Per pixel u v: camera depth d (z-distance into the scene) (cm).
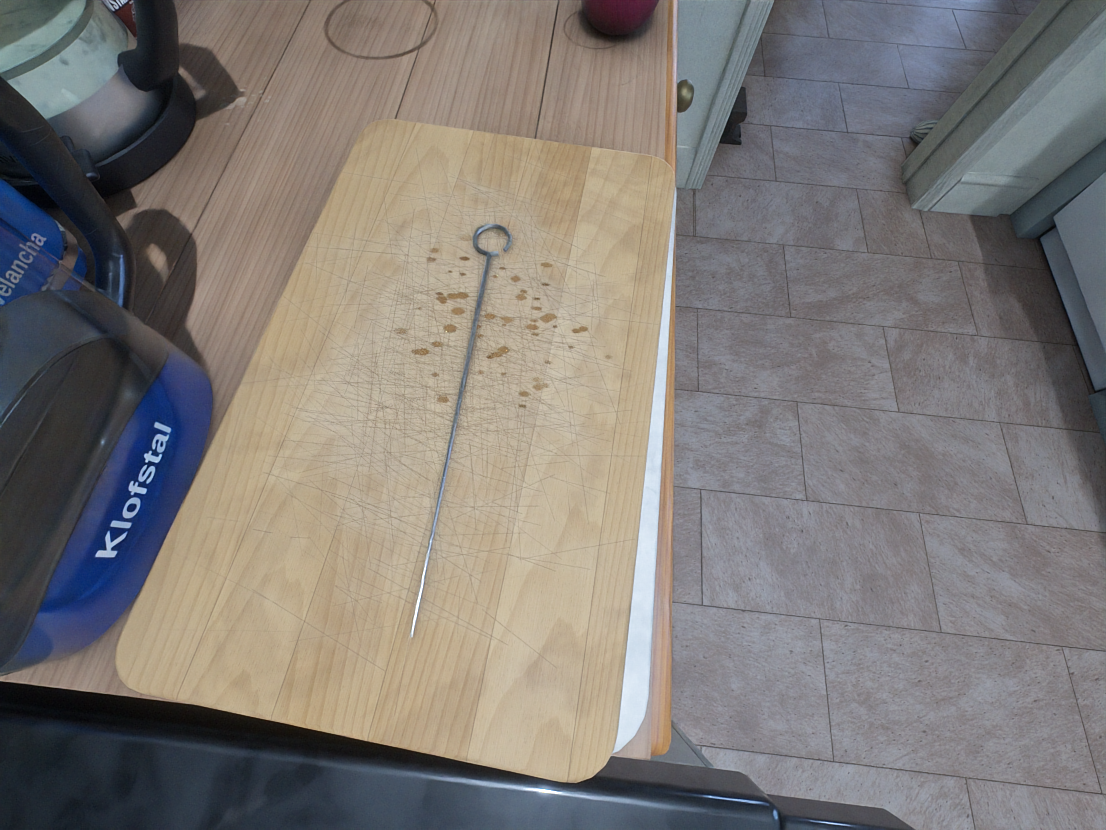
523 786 24.0
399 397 25.2
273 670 20.3
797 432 127.7
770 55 188.7
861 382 133.8
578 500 23.3
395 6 42.9
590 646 20.9
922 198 154.9
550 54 40.7
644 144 36.7
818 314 142.2
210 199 33.8
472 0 43.4
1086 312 136.6
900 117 176.1
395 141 32.5
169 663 20.3
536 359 26.2
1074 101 123.1
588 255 29.0
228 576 21.7
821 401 131.3
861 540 117.1
